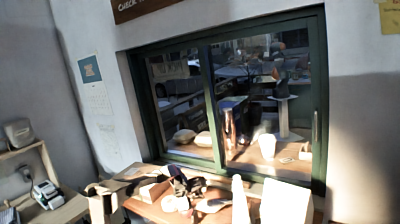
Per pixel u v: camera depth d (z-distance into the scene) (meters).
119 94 1.303
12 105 1.343
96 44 1.287
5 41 1.290
